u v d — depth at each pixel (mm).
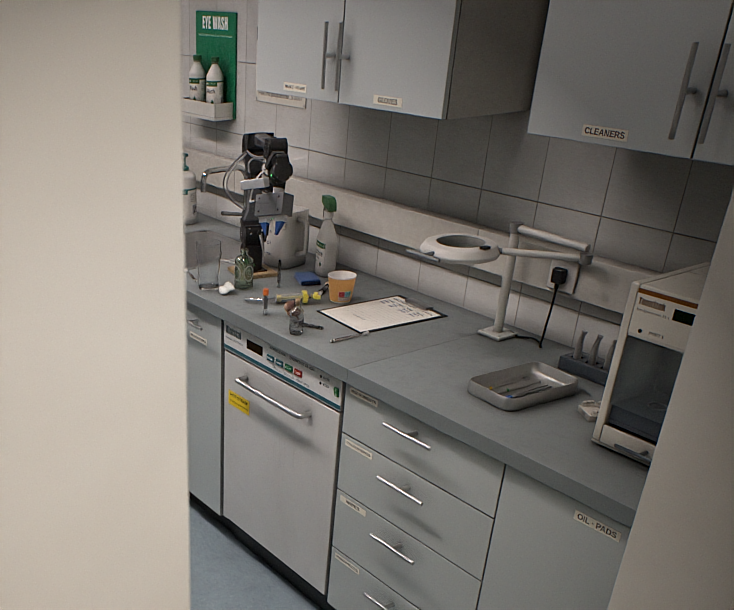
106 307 389
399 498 2320
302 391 2563
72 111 341
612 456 1886
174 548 488
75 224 361
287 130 3177
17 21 312
